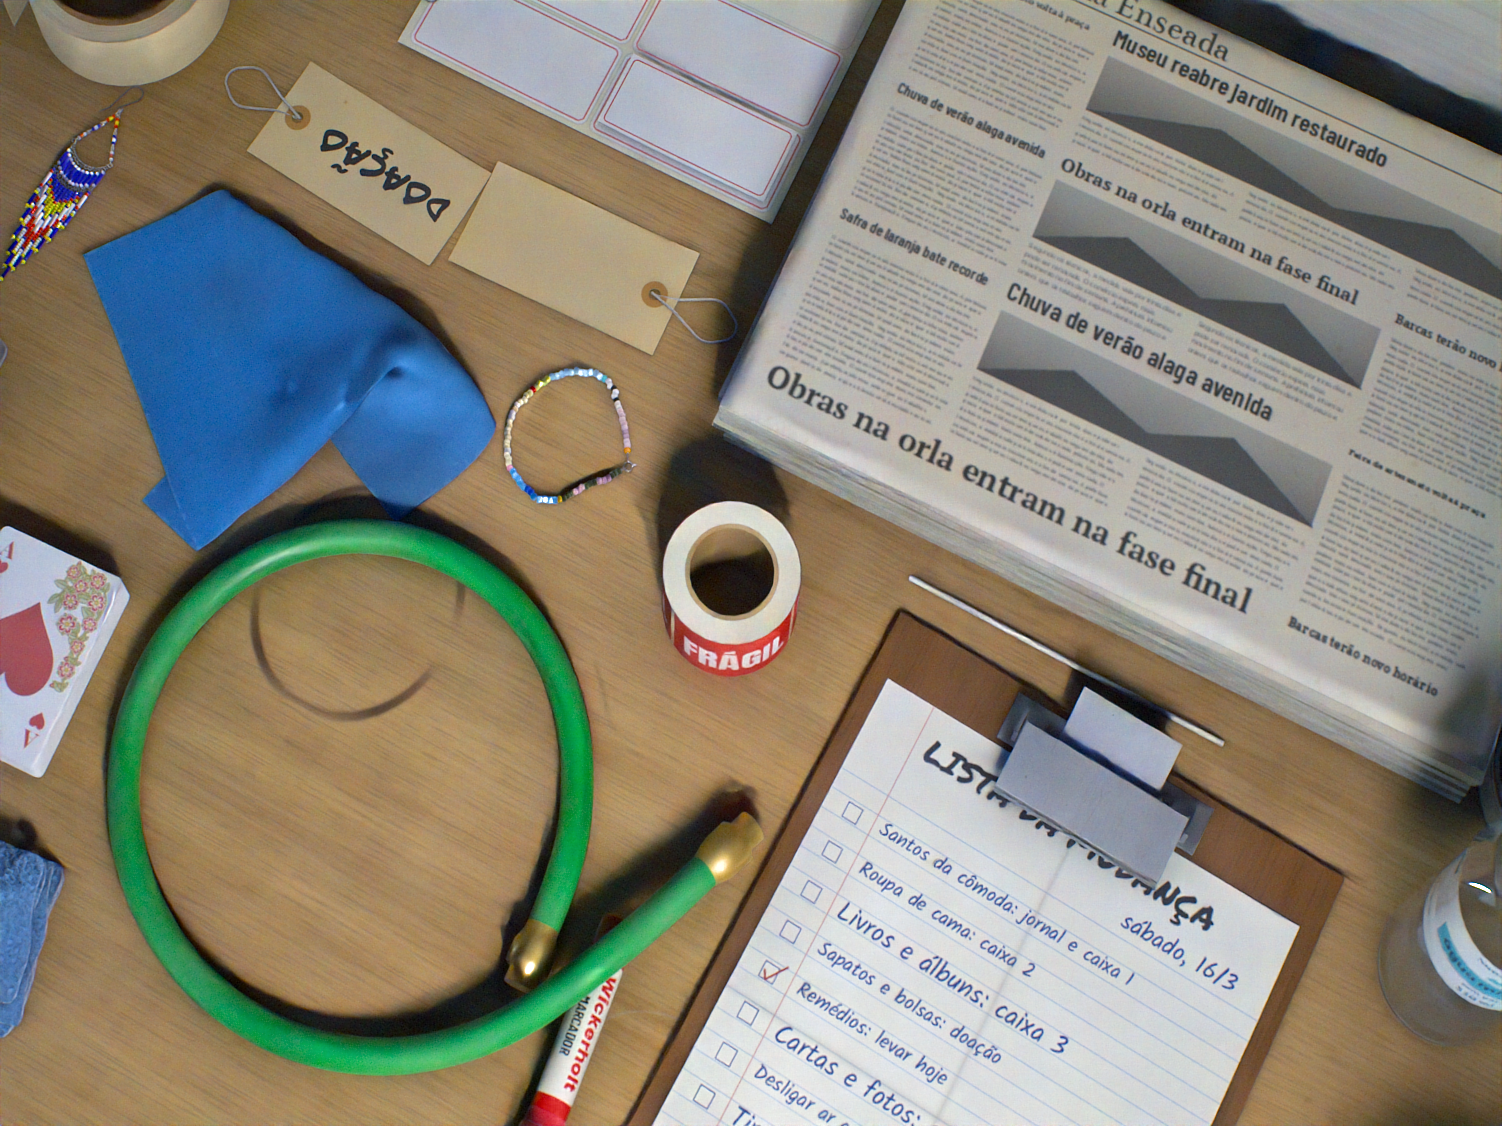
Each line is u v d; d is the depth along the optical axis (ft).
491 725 3.555
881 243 3.693
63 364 3.733
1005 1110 3.365
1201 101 3.794
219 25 3.937
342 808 3.506
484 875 3.479
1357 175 3.757
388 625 3.603
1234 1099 3.385
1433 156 3.772
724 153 3.874
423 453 3.693
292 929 3.444
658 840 3.503
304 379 3.688
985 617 3.624
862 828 3.502
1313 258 3.705
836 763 3.536
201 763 3.523
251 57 3.927
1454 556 3.544
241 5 3.960
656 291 3.802
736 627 3.478
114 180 3.844
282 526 3.652
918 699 3.572
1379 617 3.508
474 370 3.748
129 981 3.412
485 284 3.798
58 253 3.797
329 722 3.550
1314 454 3.593
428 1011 3.410
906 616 3.616
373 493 3.666
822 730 3.566
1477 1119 3.396
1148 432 3.598
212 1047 3.384
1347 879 3.510
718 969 3.429
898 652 3.597
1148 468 3.578
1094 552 3.531
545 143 3.886
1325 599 3.516
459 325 3.773
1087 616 3.627
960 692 3.578
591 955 3.340
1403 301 3.684
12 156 3.854
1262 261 3.701
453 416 3.690
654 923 3.367
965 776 3.534
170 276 3.784
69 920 3.439
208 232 3.800
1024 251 3.695
